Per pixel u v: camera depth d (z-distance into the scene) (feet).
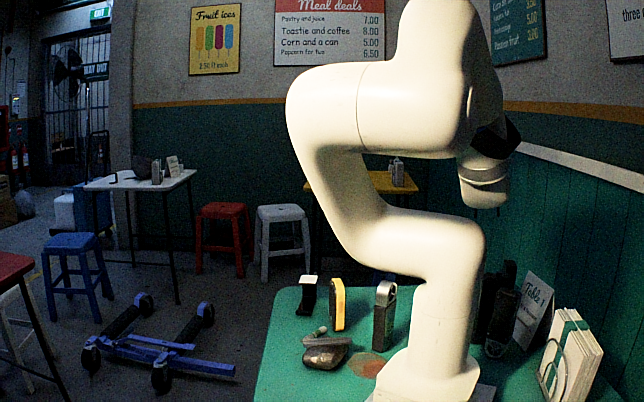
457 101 0.939
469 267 1.395
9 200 11.582
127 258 9.719
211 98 9.673
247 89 9.615
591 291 2.918
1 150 15.150
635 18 2.136
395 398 1.465
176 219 10.309
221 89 9.625
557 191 3.686
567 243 3.436
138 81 9.608
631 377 2.097
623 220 2.530
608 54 2.655
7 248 9.443
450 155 1.026
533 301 2.232
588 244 3.051
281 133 9.806
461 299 1.421
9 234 10.671
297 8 9.153
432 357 1.490
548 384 1.733
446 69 0.960
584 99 3.146
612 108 2.694
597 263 2.873
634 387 2.023
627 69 2.414
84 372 4.936
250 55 9.447
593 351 1.414
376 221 1.553
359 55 9.354
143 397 4.675
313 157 1.245
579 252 3.196
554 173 3.753
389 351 2.291
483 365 2.070
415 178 9.941
